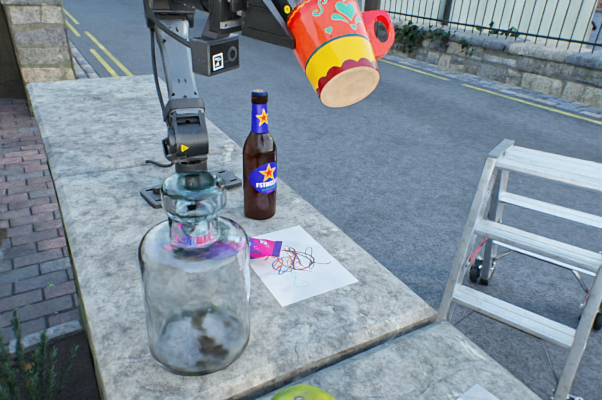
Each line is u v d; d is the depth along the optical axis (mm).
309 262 745
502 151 1688
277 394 457
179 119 874
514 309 1684
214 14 587
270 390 562
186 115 869
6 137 3791
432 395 533
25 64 4090
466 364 574
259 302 658
